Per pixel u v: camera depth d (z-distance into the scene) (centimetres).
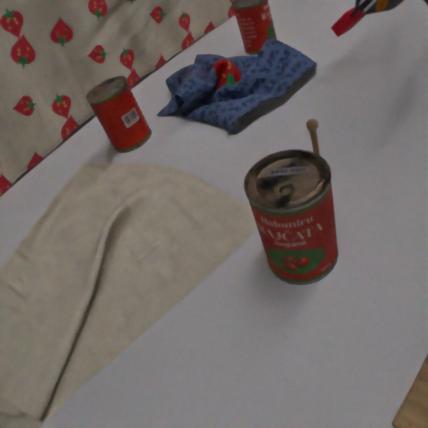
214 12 94.4
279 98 61.0
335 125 51.6
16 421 34.8
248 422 28.9
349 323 32.0
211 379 32.5
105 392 34.6
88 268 44.4
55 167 69.7
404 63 57.4
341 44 68.4
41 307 45.1
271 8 94.8
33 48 66.3
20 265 52.4
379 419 25.8
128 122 60.7
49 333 39.9
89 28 71.8
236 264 40.6
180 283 40.9
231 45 83.8
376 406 26.5
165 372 34.3
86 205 57.1
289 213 29.1
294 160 32.8
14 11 61.1
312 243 31.9
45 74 69.9
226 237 43.6
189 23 90.5
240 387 31.2
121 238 48.7
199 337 35.9
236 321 35.8
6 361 40.7
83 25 70.6
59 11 66.4
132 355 36.7
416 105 49.2
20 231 58.7
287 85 58.7
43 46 67.5
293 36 77.3
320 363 30.4
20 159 71.5
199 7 91.2
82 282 43.3
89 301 41.7
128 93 59.1
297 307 34.8
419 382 25.7
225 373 32.5
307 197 29.4
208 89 63.0
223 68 64.7
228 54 80.5
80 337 40.1
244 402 30.1
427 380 25.6
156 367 35.0
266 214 30.3
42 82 70.0
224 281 39.5
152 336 37.6
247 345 33.7
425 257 33.6
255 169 33.7
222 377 32.3
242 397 30.5
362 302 32.9
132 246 47.5
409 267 33.6
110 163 63.4
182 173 54.8
